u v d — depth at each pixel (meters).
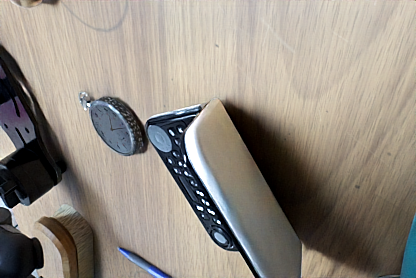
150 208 0.422
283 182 0.292
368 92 0.221
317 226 0.295
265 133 0.278
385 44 0.203
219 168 0.230
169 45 0.288
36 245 0.142
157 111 0.334
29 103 0.457
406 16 0.191
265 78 0.255
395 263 0.271
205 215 0.338
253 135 0.285
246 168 0.264
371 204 0.257
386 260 0.274
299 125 0.258
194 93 0.298
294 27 0.226
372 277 0.289
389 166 0.236
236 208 0.230
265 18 0.233
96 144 0.419
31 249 0.141
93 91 0.372
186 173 0.324
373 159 0.240
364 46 0.209
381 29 0.200
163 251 0.454
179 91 0.306
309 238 0.306
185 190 0.338
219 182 0.225
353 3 0.202
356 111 0.230
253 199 0.254
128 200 0.441
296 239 0.291
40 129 0.475
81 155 0.450
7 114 0.469
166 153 0.326
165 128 0.310
